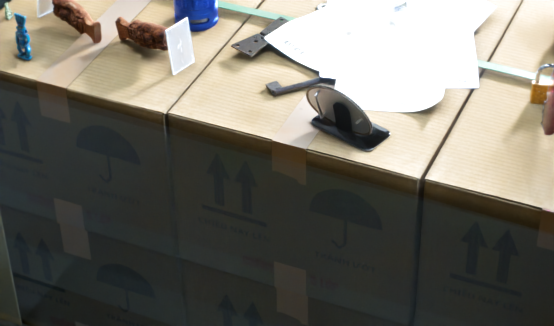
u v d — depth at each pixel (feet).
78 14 6.238
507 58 6.135
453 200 5.453
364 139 5.645
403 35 6.202
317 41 6.214
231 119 5.779
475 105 5.847
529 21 6.383
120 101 5.898
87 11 6.487
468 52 6.125
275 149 5.681
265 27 6.353
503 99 5.882
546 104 5.851
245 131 5.711
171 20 6.414
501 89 5.942
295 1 6.533
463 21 6.270
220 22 6.393
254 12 6.414
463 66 6.046
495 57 6.142
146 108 5.853
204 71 6.070
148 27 6.080
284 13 6.448
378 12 6.337
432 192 5.474
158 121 5.860
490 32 6.308
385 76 6.000
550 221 5.309
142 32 6.111
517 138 5.657
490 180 5.435
